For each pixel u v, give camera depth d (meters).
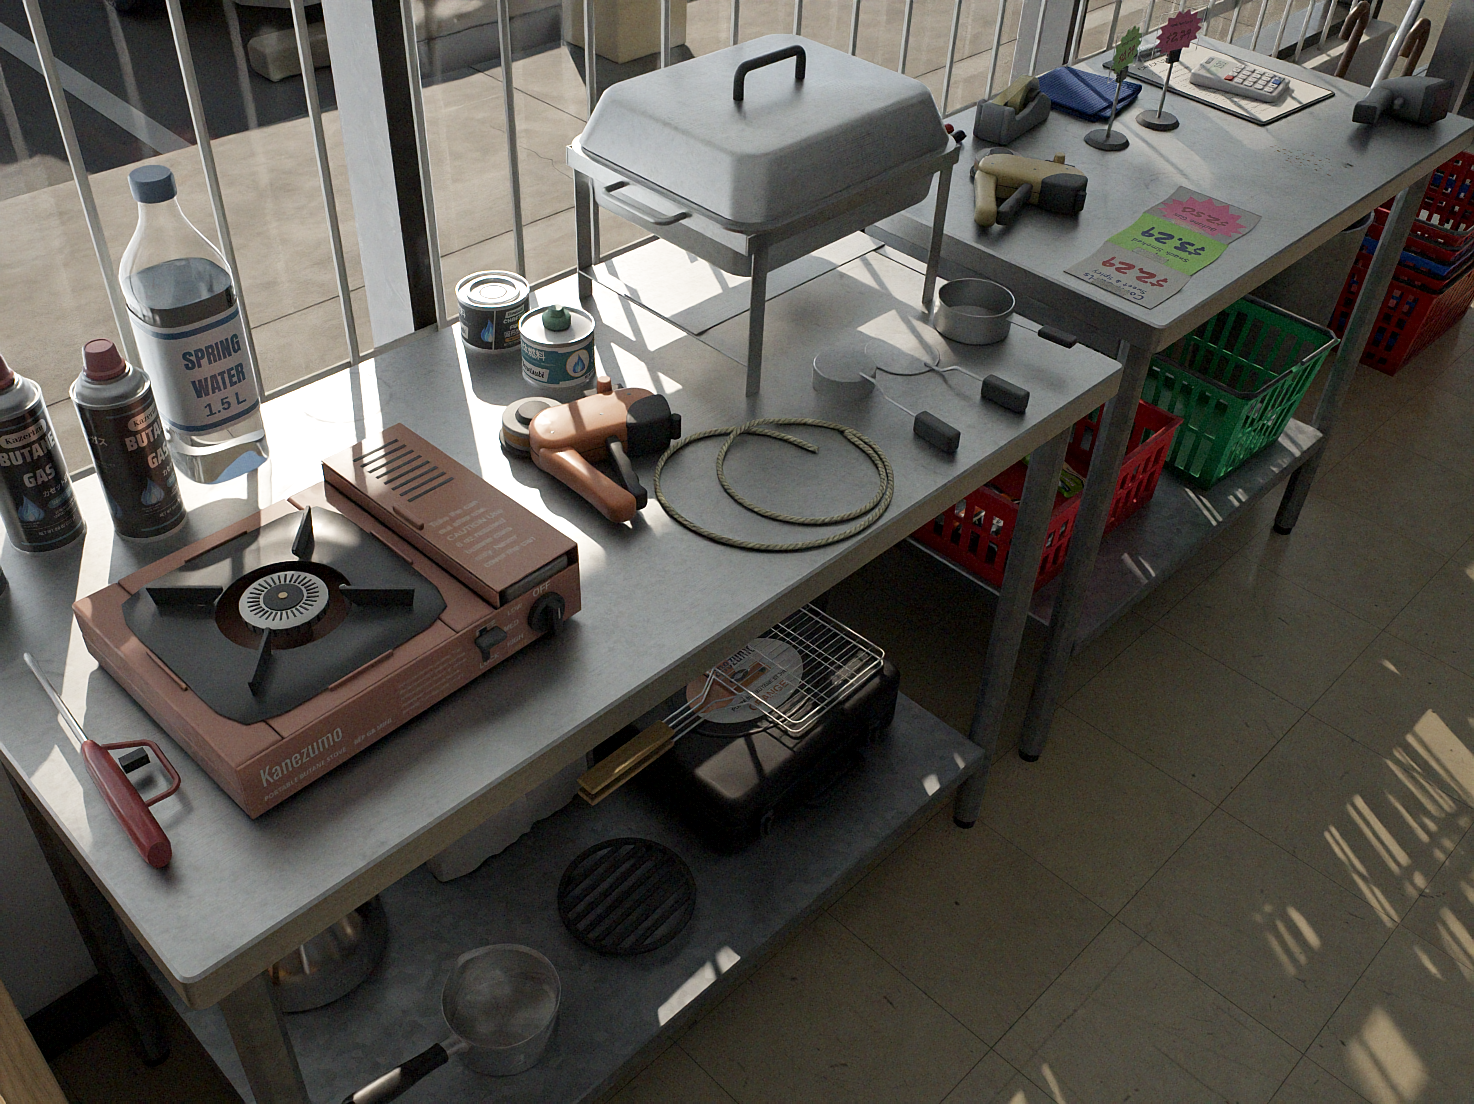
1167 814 2.177
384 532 1.218
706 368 1.569
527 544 1.181
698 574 1.291
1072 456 2.466
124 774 1.047
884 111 1.493
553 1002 1.653
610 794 1.910
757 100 1.496
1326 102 2.248
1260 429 2.560
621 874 1.807
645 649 1.210
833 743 1.889
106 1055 1.795
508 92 1.607
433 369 1.545
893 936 1.982
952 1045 1.853
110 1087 1.761
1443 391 3.186
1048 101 2.122
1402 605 2.592
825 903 2.022
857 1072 1.817
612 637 1.220
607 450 1.401
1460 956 1.993
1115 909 2.034
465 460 1.415
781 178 1.404
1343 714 2.364
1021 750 2.248
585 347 1.505
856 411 1.513
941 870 2.076
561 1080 1.581
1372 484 2.890
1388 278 2.370
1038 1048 1.854
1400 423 3.074
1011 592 1.820
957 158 1.599
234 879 1.007
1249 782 2.236
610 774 1.752
